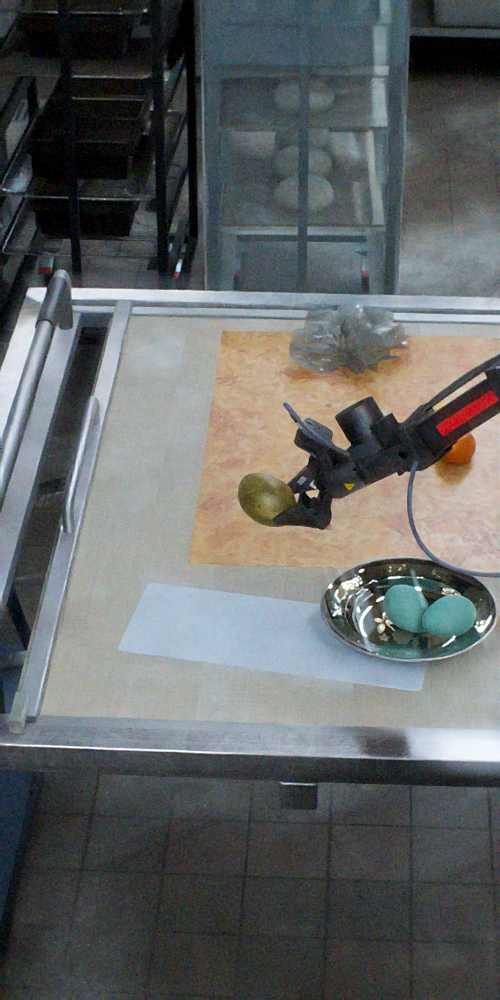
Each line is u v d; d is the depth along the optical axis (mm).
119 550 2940
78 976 3398
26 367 3131
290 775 2547
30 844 3678
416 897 3557
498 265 5690
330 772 2540
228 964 3422
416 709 2626
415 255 5745
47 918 3516
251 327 3523
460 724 2599
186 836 3696
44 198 4923
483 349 3451
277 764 2537
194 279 5620
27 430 3219
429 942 3463
